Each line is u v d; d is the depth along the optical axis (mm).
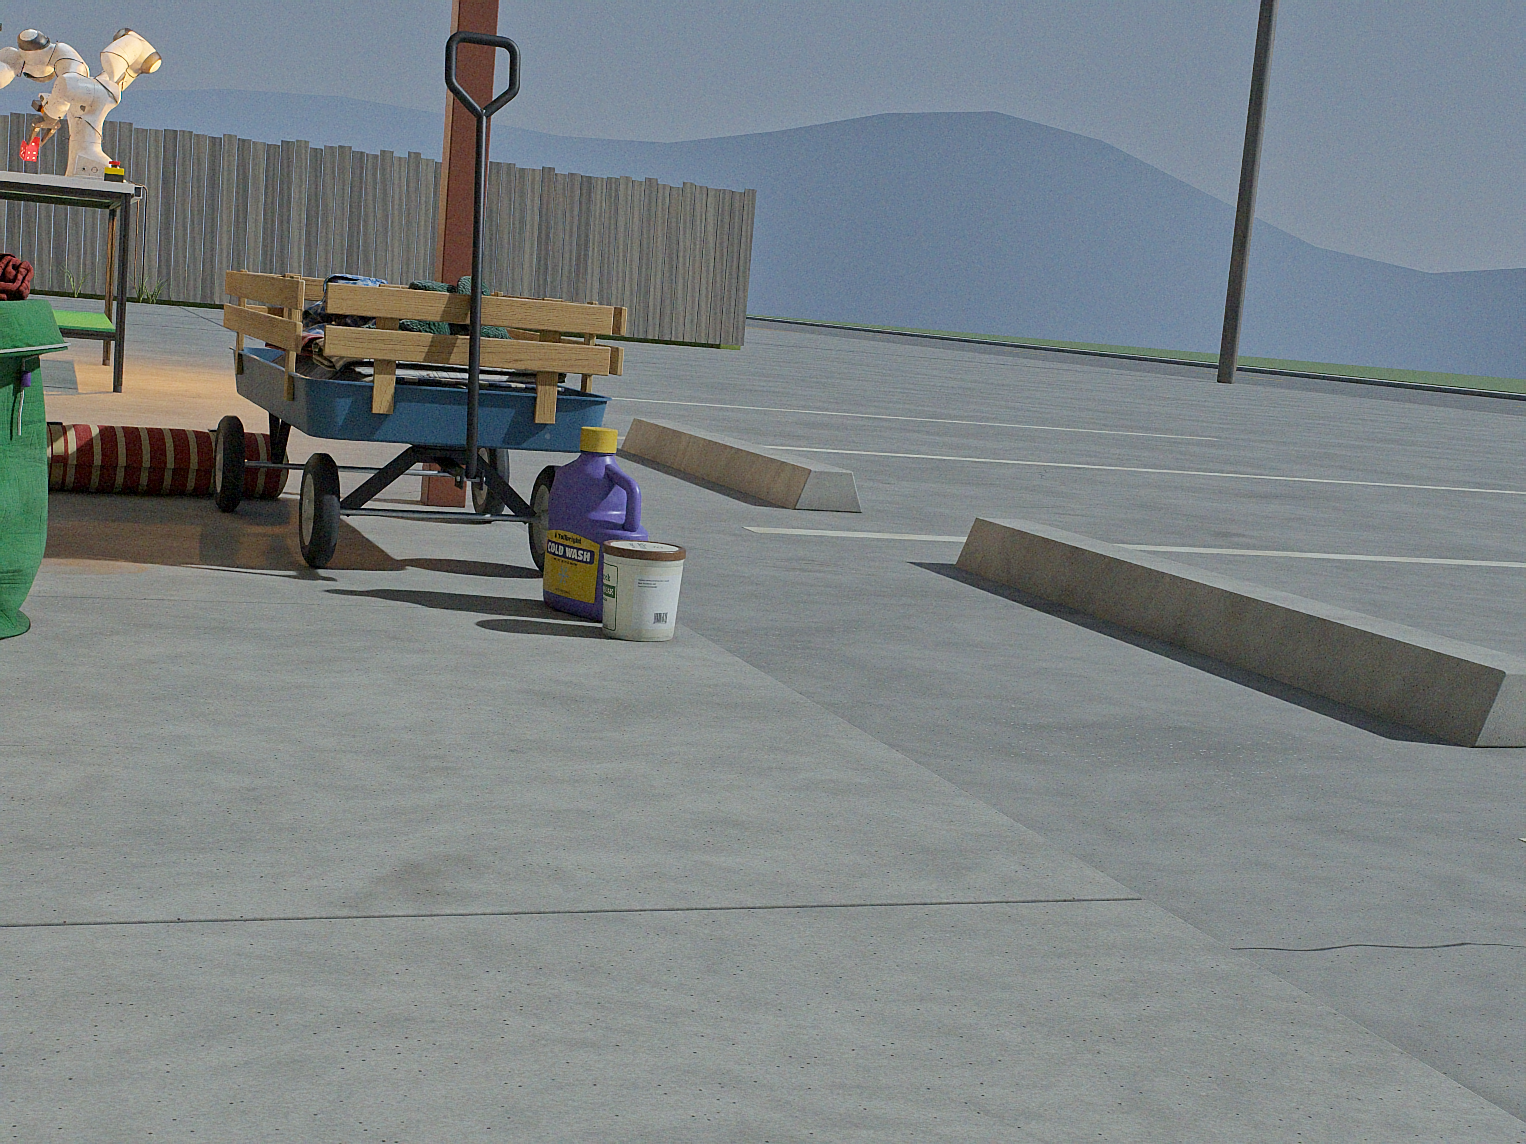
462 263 4555
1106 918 1811
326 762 2135
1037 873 1941
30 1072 1273
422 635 2940
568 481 3234
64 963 1471
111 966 1473
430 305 3363
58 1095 1242
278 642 2789
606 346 3610
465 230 4546
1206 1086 1423
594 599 3187
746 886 1813
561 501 3245
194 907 1622
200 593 3141
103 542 3597
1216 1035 1529
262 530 3943
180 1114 1230
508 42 3395
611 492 3219
